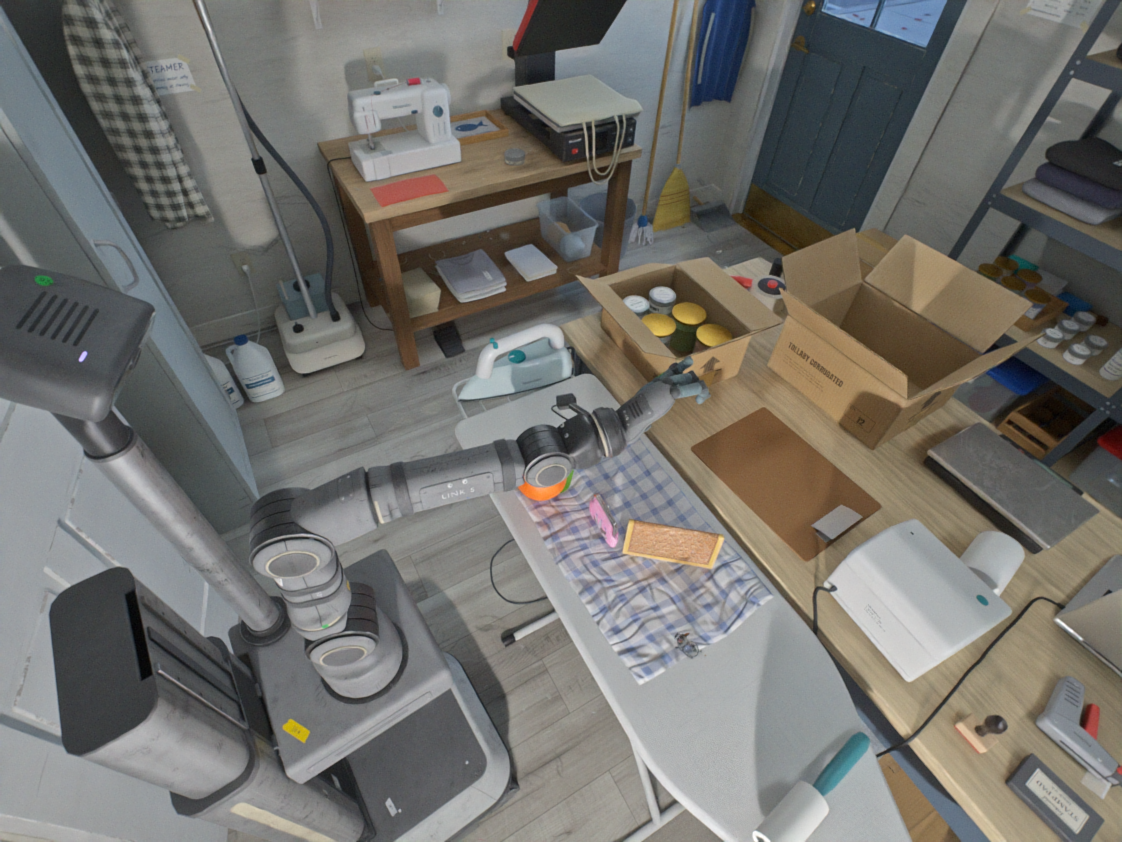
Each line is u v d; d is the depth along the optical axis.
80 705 0.594
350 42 2.215
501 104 2.609
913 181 2.597
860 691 1.002
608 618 0.983
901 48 2.514
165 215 1.816
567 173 2.331
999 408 2.355
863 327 1.435
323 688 0.962
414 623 1.038
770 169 3.364
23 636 0.955
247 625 1.008
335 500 0.642
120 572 0.691
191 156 2.208
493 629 1.872
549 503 1.133
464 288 2.604
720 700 0.903
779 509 1.135
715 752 0.855
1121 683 0.936
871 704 0.988
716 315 1.378
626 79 2.898
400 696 0.957
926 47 2.433
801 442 1.250
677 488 1.165
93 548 1.210
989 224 2.390
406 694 0.960
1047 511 1.099
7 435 1.017
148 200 1.779
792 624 0.987
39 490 1.068
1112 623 0.882
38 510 1.054
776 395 1.347
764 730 0.876
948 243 2.559
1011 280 2.116
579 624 0.977
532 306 2.989
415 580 1.976
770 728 0.878
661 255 3.333
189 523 0.761
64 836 0.983
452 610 1.910
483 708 1.542
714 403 1.325
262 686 0.961
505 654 1.820
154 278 1.825
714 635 0.969
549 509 1.124
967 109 2.313
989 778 0.841
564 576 1.032
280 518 0.642
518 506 1.128
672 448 1.234
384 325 2.857
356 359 2.667
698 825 1.539
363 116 2.038
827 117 2.941
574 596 1.009
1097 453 2.237
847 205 3.010
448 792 1.364
